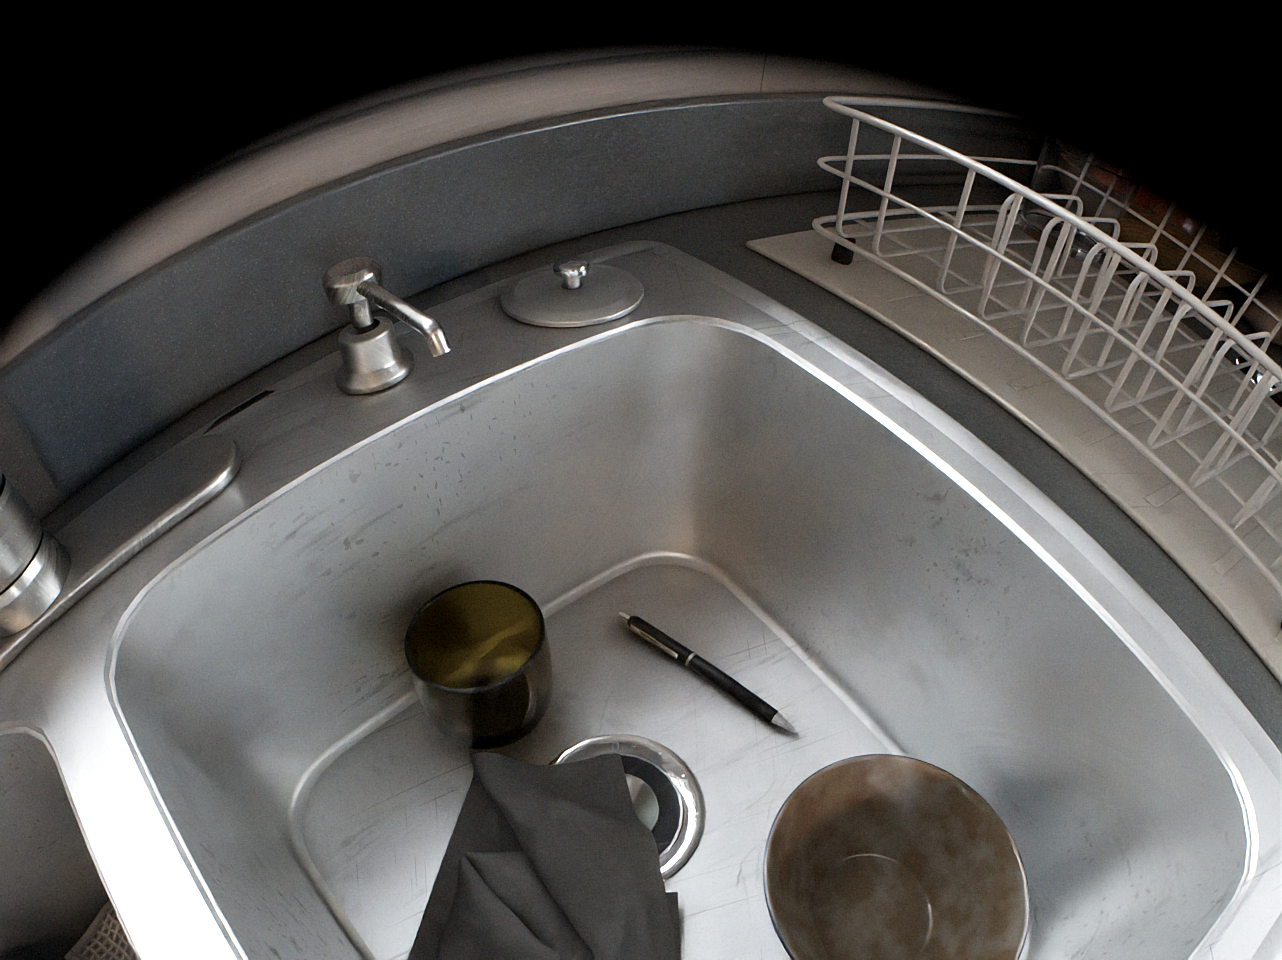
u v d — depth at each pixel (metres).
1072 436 0.329
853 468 0.363
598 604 0.511
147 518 0.278
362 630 0.411
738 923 0.464
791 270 0.361
